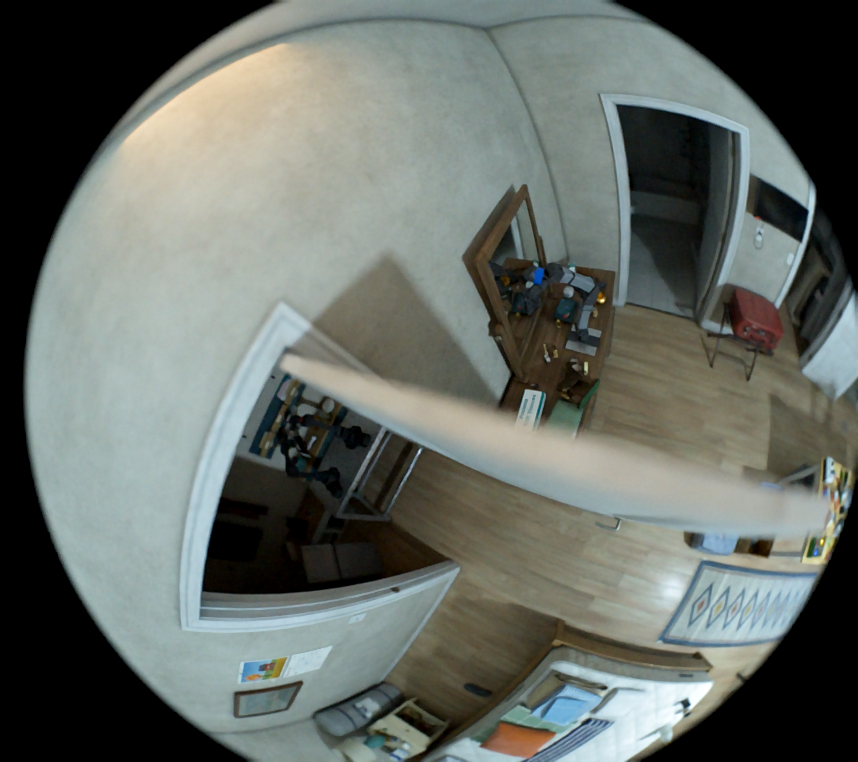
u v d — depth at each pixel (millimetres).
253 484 1916
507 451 205
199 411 357
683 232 2130
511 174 1012
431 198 689
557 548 1653
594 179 1255
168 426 300
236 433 428
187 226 238
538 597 1514
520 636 1385
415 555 2113
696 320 1751
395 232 634
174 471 312
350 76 292
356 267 579
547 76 648
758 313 862
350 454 1997
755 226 554
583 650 904
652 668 536
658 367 1837
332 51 195
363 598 951
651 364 1882
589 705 437
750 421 1144
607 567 1395
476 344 1132
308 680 662
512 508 1965
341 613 801
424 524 2226
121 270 149
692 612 776
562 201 1588
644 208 2432
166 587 231
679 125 1084
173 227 214
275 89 195
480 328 1125
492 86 672
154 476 269
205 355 351
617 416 1877
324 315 551
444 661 1461
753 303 902
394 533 2305
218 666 261
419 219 683
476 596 1716
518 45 470
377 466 2750
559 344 1484
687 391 1615
